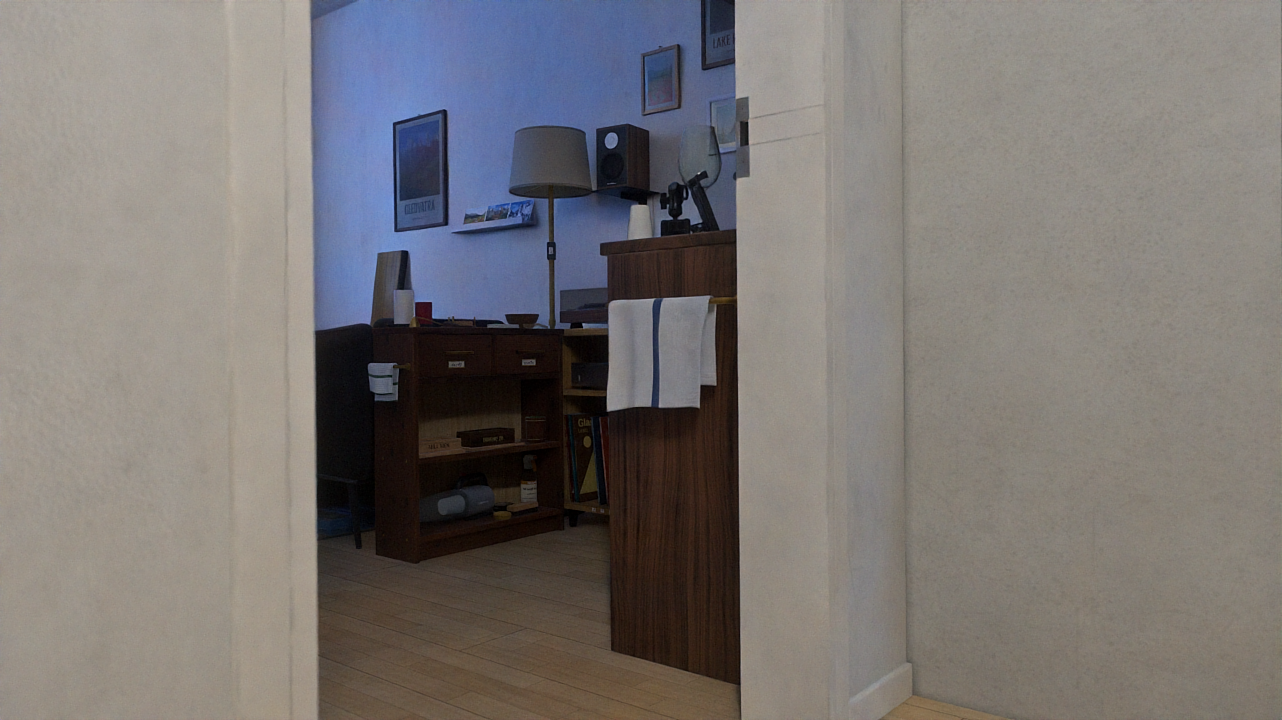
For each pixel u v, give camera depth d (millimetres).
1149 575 1475
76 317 654
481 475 3164
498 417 3333
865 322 1612
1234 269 1399
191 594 715
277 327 755
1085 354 1532
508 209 4127
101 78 668
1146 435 1476
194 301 718
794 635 1515
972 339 1650
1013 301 1604
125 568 679
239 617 730
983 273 1637
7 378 622
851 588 1567
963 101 1656
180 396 709
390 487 2884
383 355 2901
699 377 1754
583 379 3327
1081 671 1541
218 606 731
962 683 1668
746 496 1572
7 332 622
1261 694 1383
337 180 5004
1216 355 1414
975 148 1644
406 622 2214
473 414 3243
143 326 689
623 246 1957
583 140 3619
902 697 1690
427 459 2846
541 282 4013
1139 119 1478
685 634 1863
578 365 3343
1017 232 1599
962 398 1663
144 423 689
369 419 2971
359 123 4868
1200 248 1426
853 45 1580
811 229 1487
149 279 692
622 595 1969
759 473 1555
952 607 1678
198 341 720
